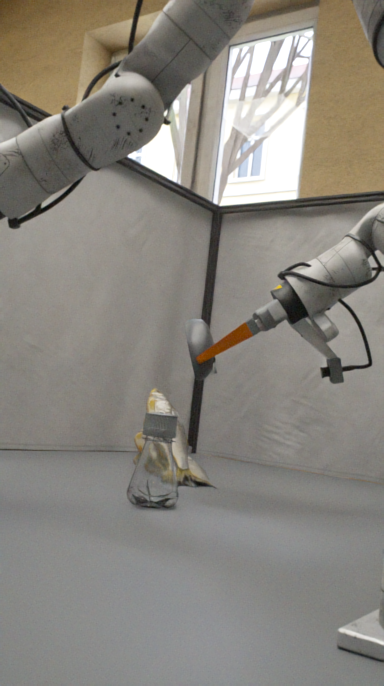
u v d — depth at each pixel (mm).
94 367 1586
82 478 1077
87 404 1575
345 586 571
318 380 1713
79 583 491
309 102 2500
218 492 1093
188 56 680
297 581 569
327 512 1004
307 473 1640
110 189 1596
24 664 339
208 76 3013
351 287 950
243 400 1835
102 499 888
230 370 1871
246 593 515
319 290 950
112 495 933
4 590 455
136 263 1694
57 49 3299
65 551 583
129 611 440
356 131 2384
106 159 717
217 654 382
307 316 981
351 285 949
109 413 1649
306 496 1173
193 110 3013
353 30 2434
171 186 1733
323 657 396
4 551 559
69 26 3269
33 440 1465
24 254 1418
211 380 1900
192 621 434
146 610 446
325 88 2470
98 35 3221
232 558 628
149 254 1737
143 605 456
